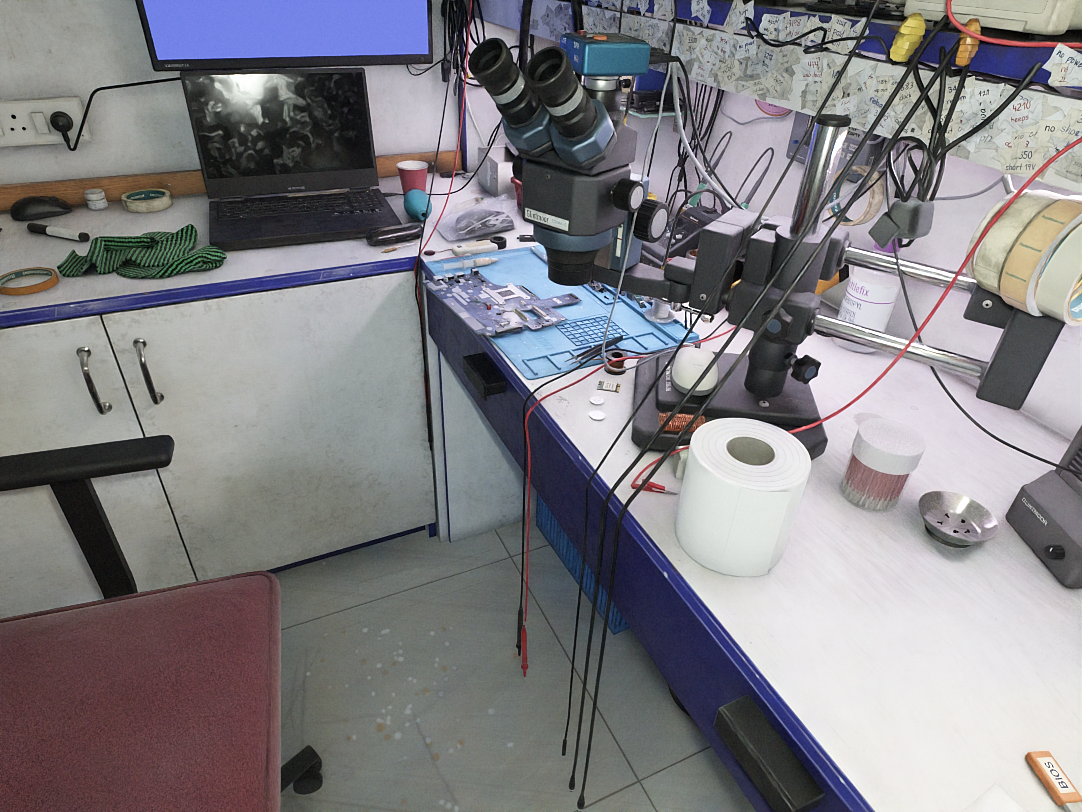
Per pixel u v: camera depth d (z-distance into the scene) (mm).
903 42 610
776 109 1205
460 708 1363
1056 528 675
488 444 1610
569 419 876
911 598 653
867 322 1020
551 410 892
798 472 625
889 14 680
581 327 1076
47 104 1346
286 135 1456
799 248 737
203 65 1392
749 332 1093
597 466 786
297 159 1482
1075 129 530
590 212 712
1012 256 558
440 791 1230
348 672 1419
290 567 1642
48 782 743
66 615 928
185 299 1165
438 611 1556
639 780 1260
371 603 1567
